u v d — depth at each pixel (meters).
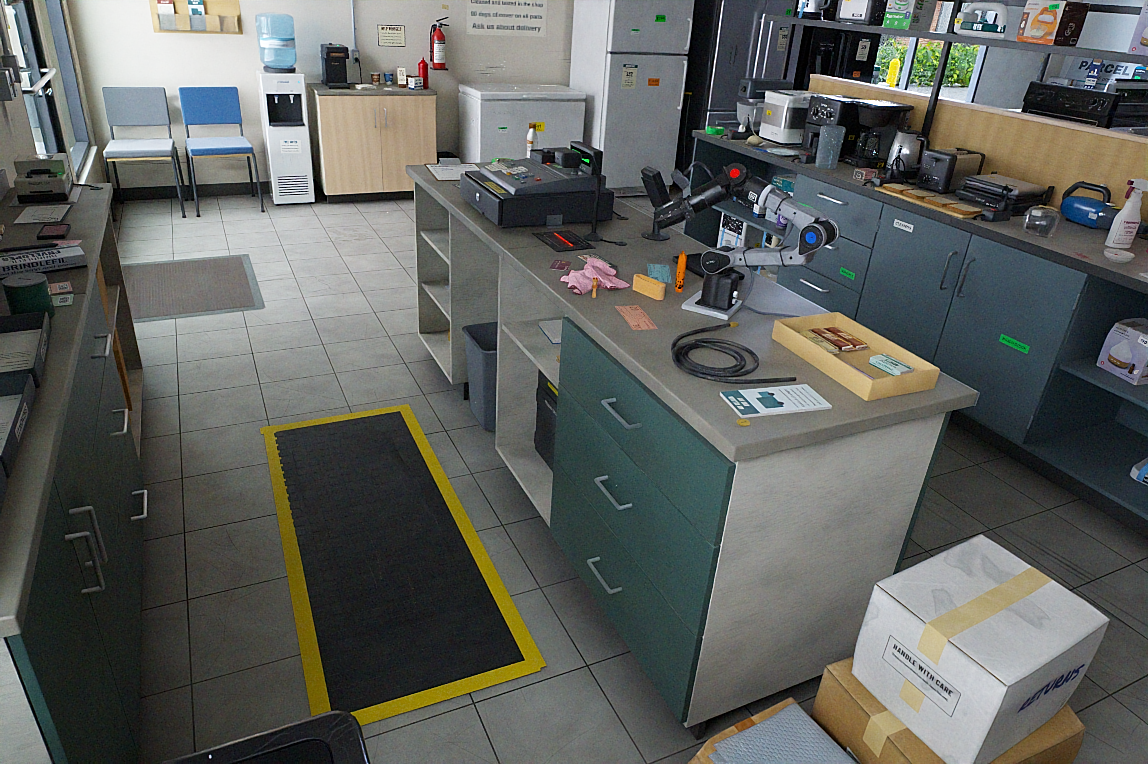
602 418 1.970
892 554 1.898
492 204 2.596
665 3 6.172
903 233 3.485
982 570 1.632
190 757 0.689
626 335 1.872
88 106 5.484
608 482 1.993
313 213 5.833
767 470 1.543
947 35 3.585
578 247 2.461
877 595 1.574
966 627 1.475
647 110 6.523
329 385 3.452
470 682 2.043
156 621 2.164
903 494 1.799
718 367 1.743
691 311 2.037
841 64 7.136
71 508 1.440
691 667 1.741
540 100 6.270
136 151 5.267
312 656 2.087
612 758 1.869
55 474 1.359
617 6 6.015
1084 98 6.174
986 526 2.802
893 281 3.577
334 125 5.808
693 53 6.794
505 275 2.568
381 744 1.864
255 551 2.450
